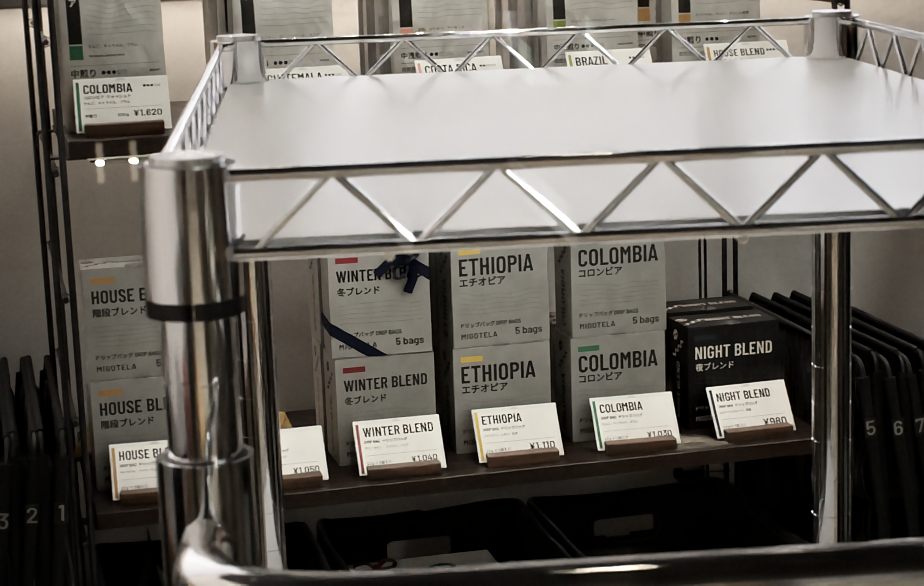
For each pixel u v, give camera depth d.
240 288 0.673
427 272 2.191
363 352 2.193
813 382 1.303
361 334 2.189
